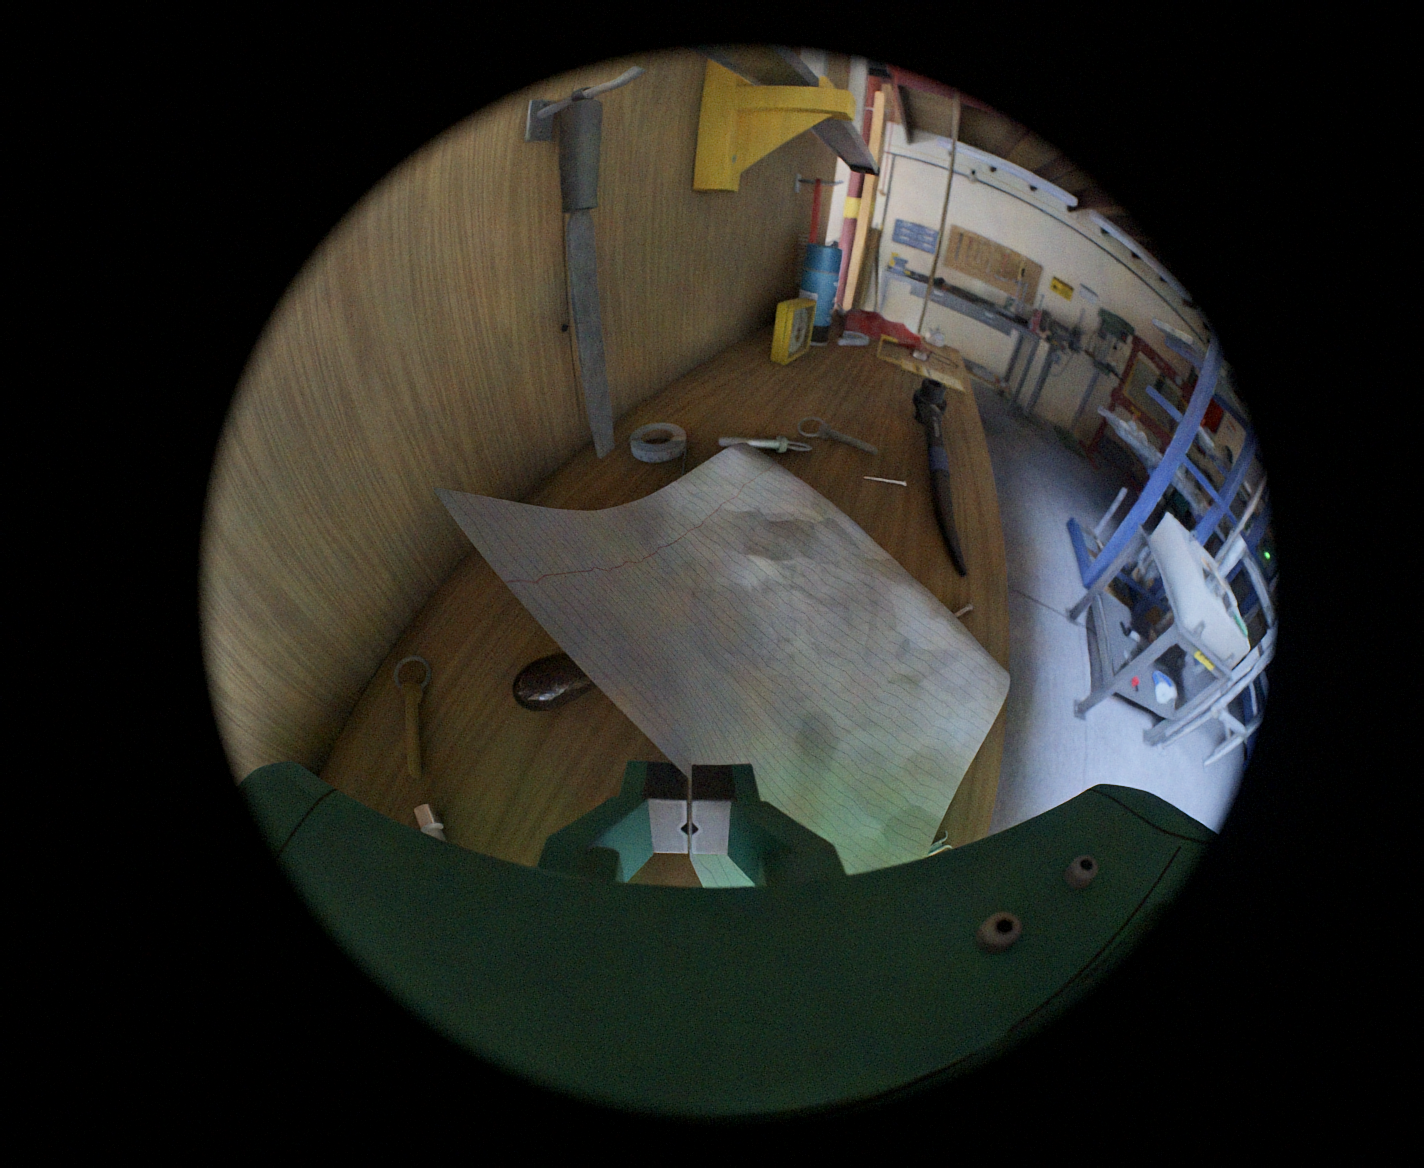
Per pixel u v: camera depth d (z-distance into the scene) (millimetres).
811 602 234
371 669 200
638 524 211
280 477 92
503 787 178
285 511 103
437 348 171
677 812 76
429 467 212
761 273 561
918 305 2921
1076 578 1566
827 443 405
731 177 273
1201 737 907
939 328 2744
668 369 462
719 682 171
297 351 69
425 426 193
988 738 217
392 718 185
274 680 105
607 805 69
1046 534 1752
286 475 97
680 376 498
